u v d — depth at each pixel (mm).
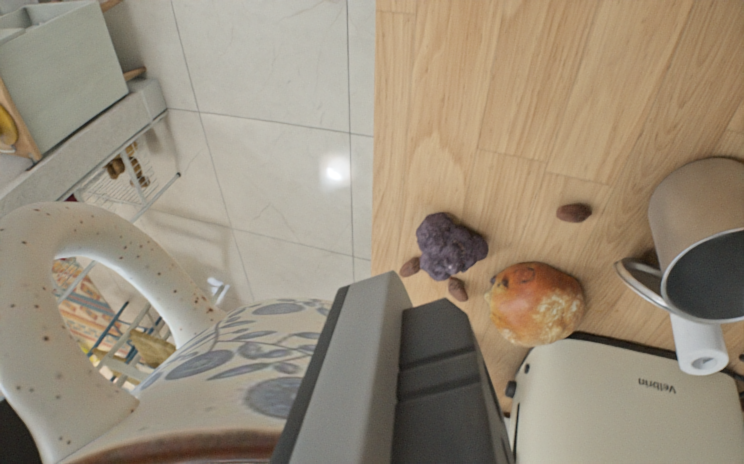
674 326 378
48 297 57
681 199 282
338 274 1948
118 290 2905
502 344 542
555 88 300
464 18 286
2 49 906
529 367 493
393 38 312
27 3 1254
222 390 58
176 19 1262
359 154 1439
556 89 300
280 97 1368
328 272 1960
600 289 424
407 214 436
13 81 962
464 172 379
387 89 345
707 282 312
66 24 1063
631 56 265
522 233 406
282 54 1254
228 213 1882
